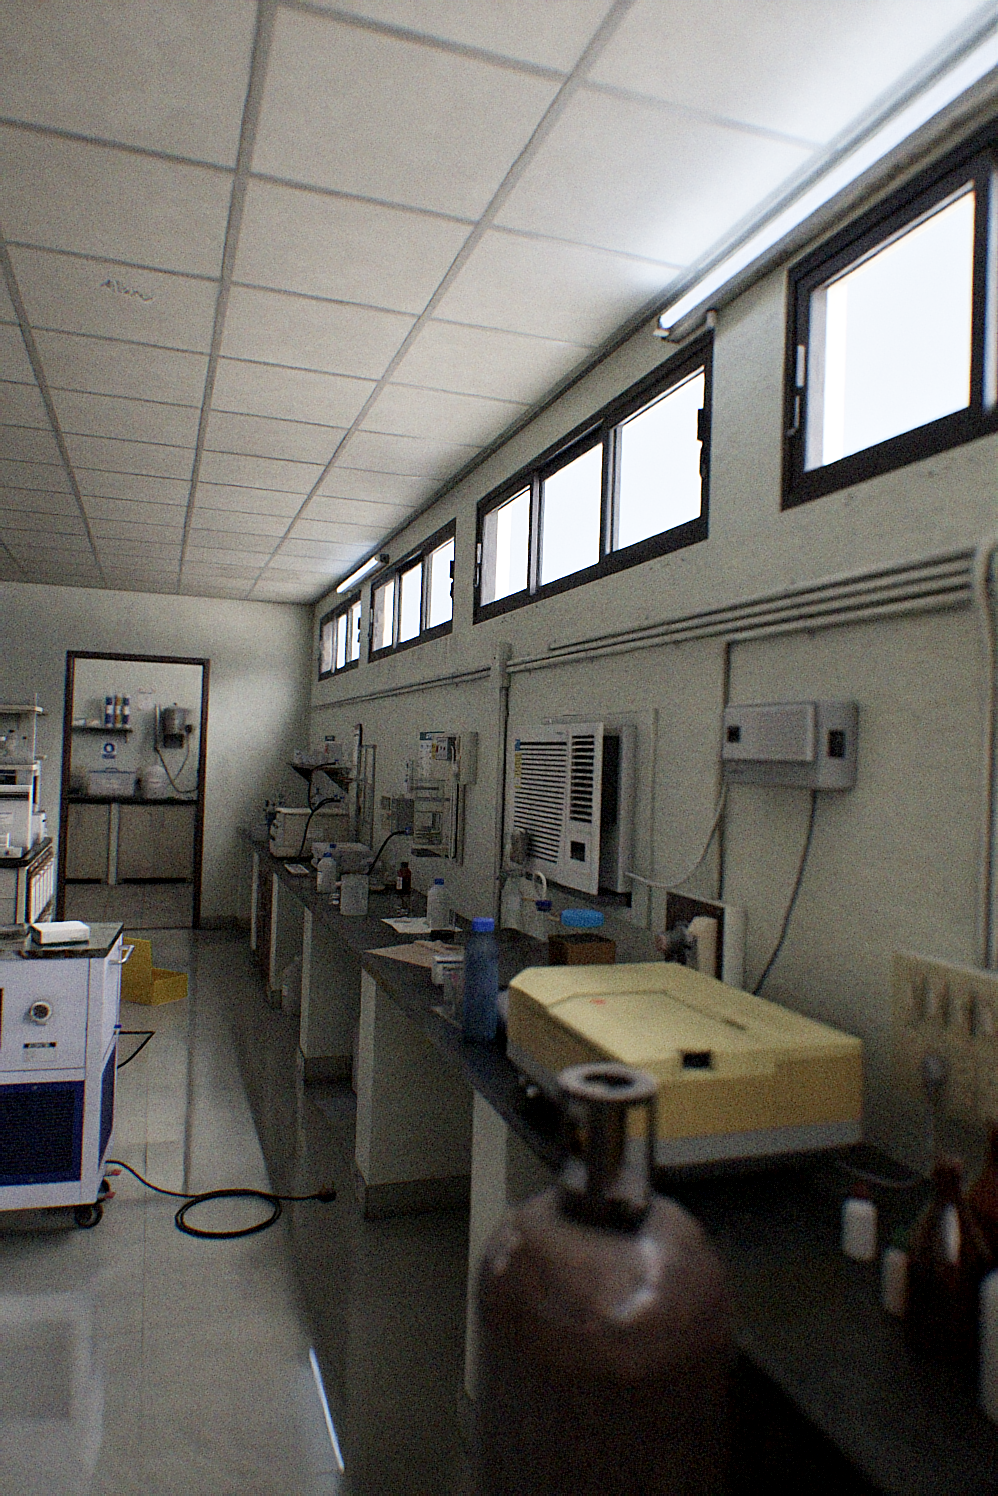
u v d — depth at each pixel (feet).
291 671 26.216
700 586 7.592
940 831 5.191
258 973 20.671
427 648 15.204
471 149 6.216
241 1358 7.671
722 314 7.440
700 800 7.472
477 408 10.881
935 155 5.412
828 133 5.941
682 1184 4.987
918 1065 4.975
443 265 7.710
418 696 15.612
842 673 5.981
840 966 5.896
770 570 6.728
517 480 11.661
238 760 25.758
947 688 5.183
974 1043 4.664
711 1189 4.940
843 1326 3.773
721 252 7.358
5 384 10.630
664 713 8.052
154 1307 8.324
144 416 11.521
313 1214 10.078
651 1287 3.156
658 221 6.977
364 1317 8.280
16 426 12.038
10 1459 6.515
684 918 7.249
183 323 8.932
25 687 24.134
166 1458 6.572
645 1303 3.120
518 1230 3.410
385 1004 10.103
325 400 10.793
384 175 6.529
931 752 5.272
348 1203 10.347
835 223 6.209
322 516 16.199
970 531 5.076
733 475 7.211
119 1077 13.990
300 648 26.297
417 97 5.739
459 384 10.192
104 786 32.900
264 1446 6.715
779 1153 4.893
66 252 7.696
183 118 6.004
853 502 5.946
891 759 5.556
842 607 5.901
